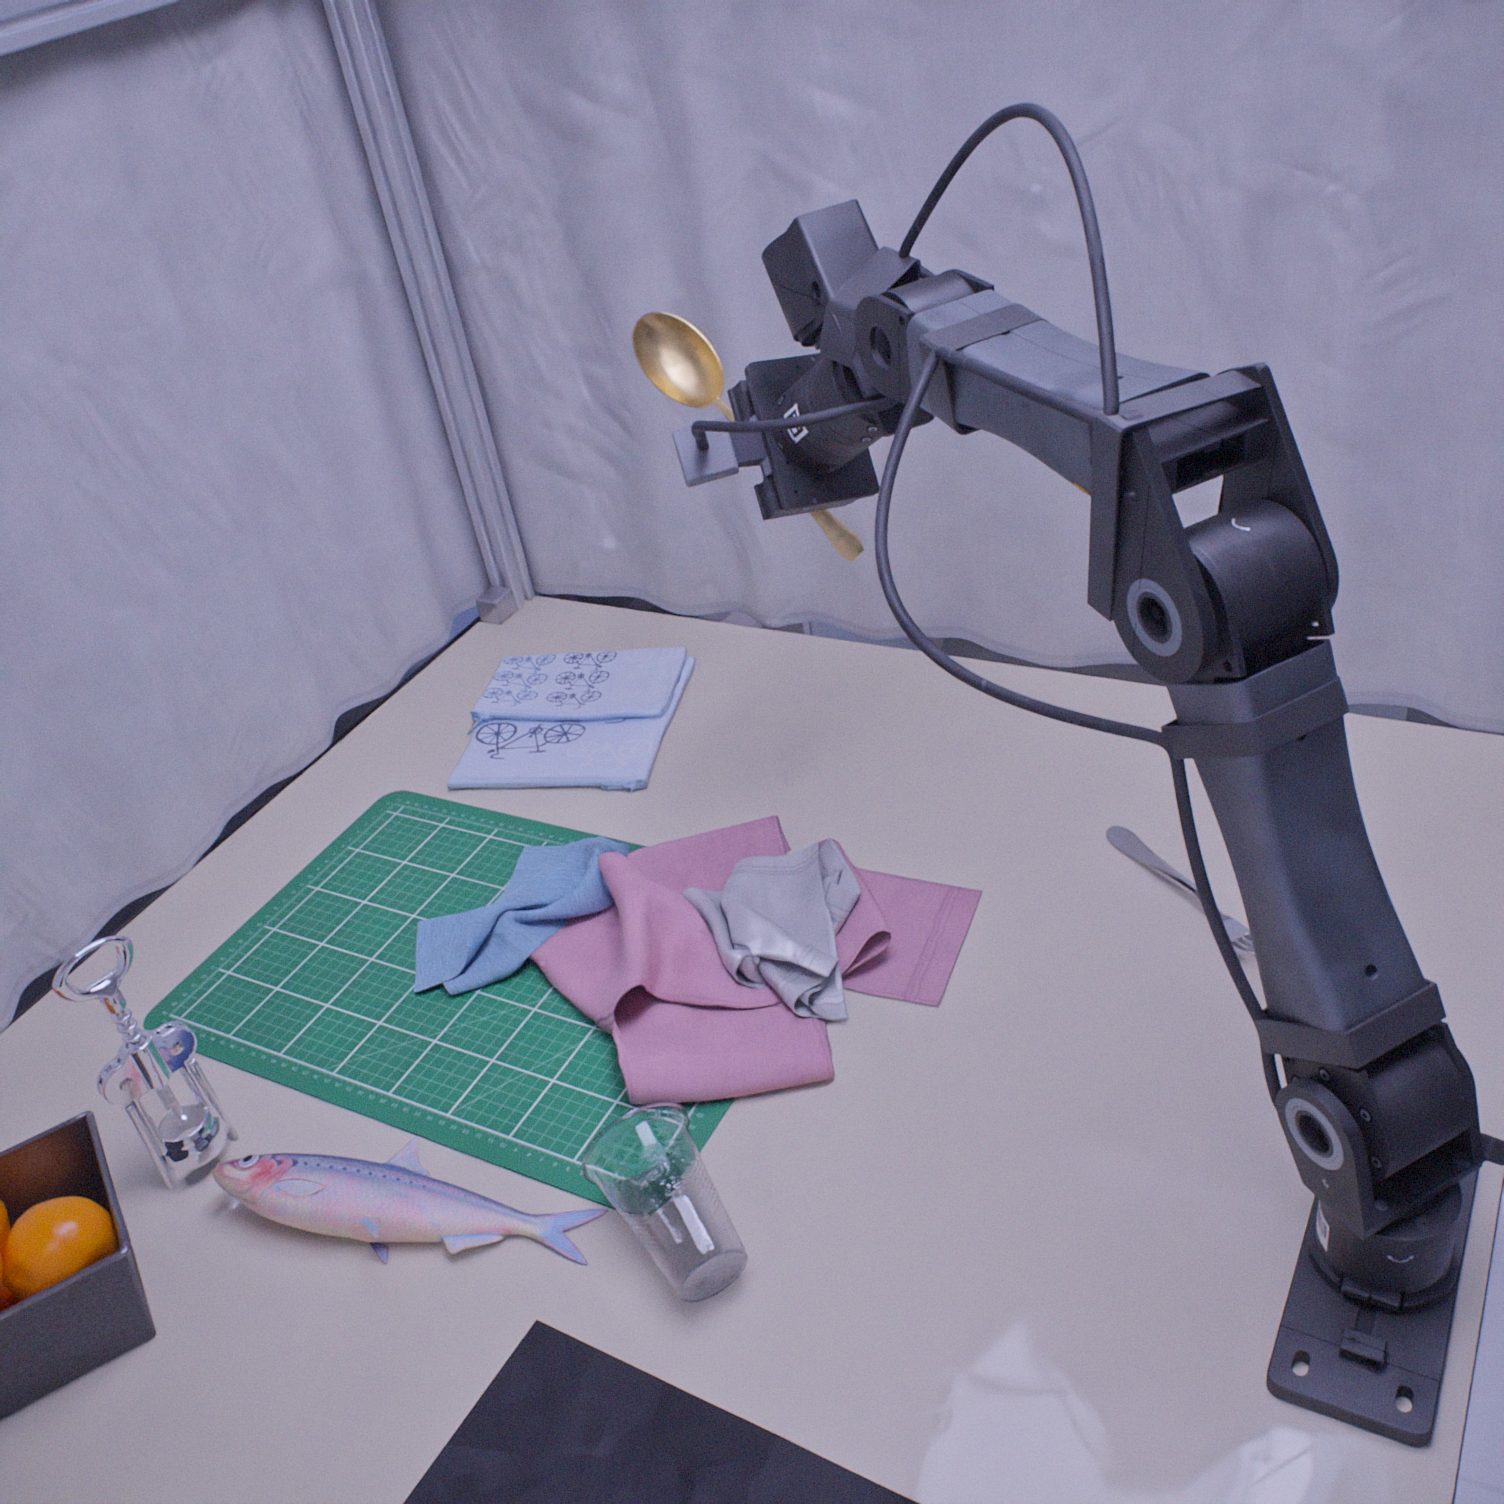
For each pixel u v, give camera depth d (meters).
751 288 1.204
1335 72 0.920
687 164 1.156
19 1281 0.786
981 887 1.053
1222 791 0.684
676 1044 0.944
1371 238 0.956
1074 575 1.209
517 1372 0.795
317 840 1.226
